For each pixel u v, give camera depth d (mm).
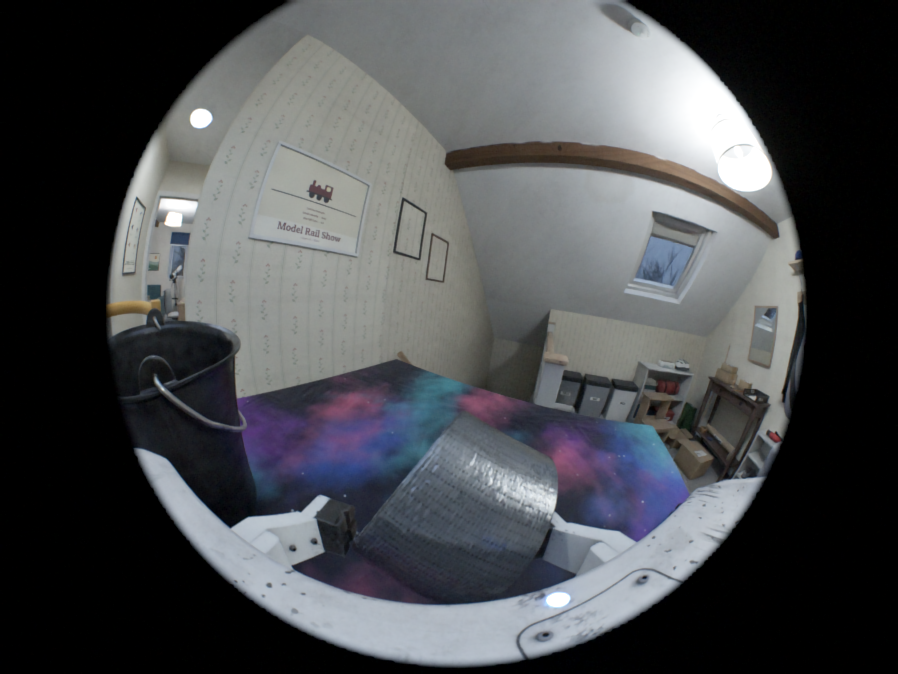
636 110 476
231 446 122
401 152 1010
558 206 1459
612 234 1399
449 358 2077
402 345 1365
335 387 606
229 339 195
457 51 465
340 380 663
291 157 495
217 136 468
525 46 374
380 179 939
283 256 599
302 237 653
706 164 424
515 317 2925
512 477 55
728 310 988
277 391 470
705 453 616
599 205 1275
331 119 565
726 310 1012
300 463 269
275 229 541
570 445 444
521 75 569
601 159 925
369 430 443
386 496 264
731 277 790
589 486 288
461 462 57
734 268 716
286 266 619
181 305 1185
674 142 496
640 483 246
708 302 1161
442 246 1628
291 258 632
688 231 986
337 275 849
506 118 937
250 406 351
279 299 613
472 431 72
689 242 1044
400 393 666
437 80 675
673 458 942
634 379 1947
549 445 451
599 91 490
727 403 738
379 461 349
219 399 117
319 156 602
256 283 517
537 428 534
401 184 1086
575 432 503
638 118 521
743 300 716
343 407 510
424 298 1520
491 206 1724
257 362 540
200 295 318
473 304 2454
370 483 285
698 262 1062
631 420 1717
